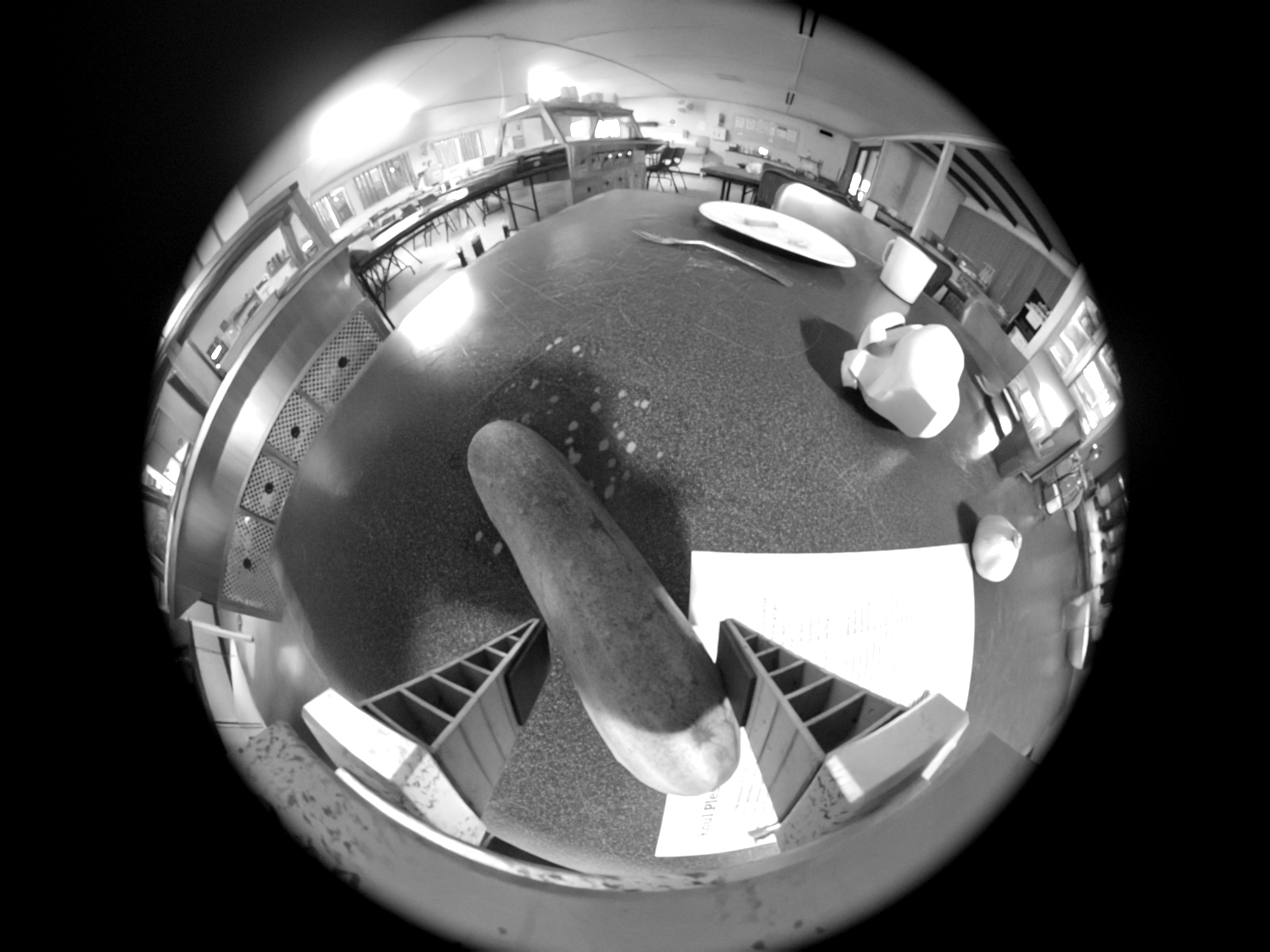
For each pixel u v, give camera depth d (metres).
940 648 0.084
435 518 0.127
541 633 0.081
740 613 0.109
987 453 0.144
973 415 0.165
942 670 0.077
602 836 0.060
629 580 0.081
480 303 0.212
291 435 0.587
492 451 0.099
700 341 0.177
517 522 0.089
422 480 0.137
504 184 1.017
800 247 0.280
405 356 0.188
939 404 0.086
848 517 0.125
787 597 0.110
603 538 0.088
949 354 0.082
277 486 0.563
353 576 0.110
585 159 1.366
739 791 0.070
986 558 0.087
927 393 0.091
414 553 0.119
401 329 0.212
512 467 0.094
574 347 0.176
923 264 0.189
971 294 1.085
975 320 0.284
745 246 0.267
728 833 0.057
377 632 0.099
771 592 0.112
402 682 0.089
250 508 0.390
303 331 0.481
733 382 0.162
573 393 0.158
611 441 0.144
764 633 0.104
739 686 0.060
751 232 0.287
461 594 0.112
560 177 1.395
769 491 0.132
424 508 0.130
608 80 1.427
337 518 0.125
